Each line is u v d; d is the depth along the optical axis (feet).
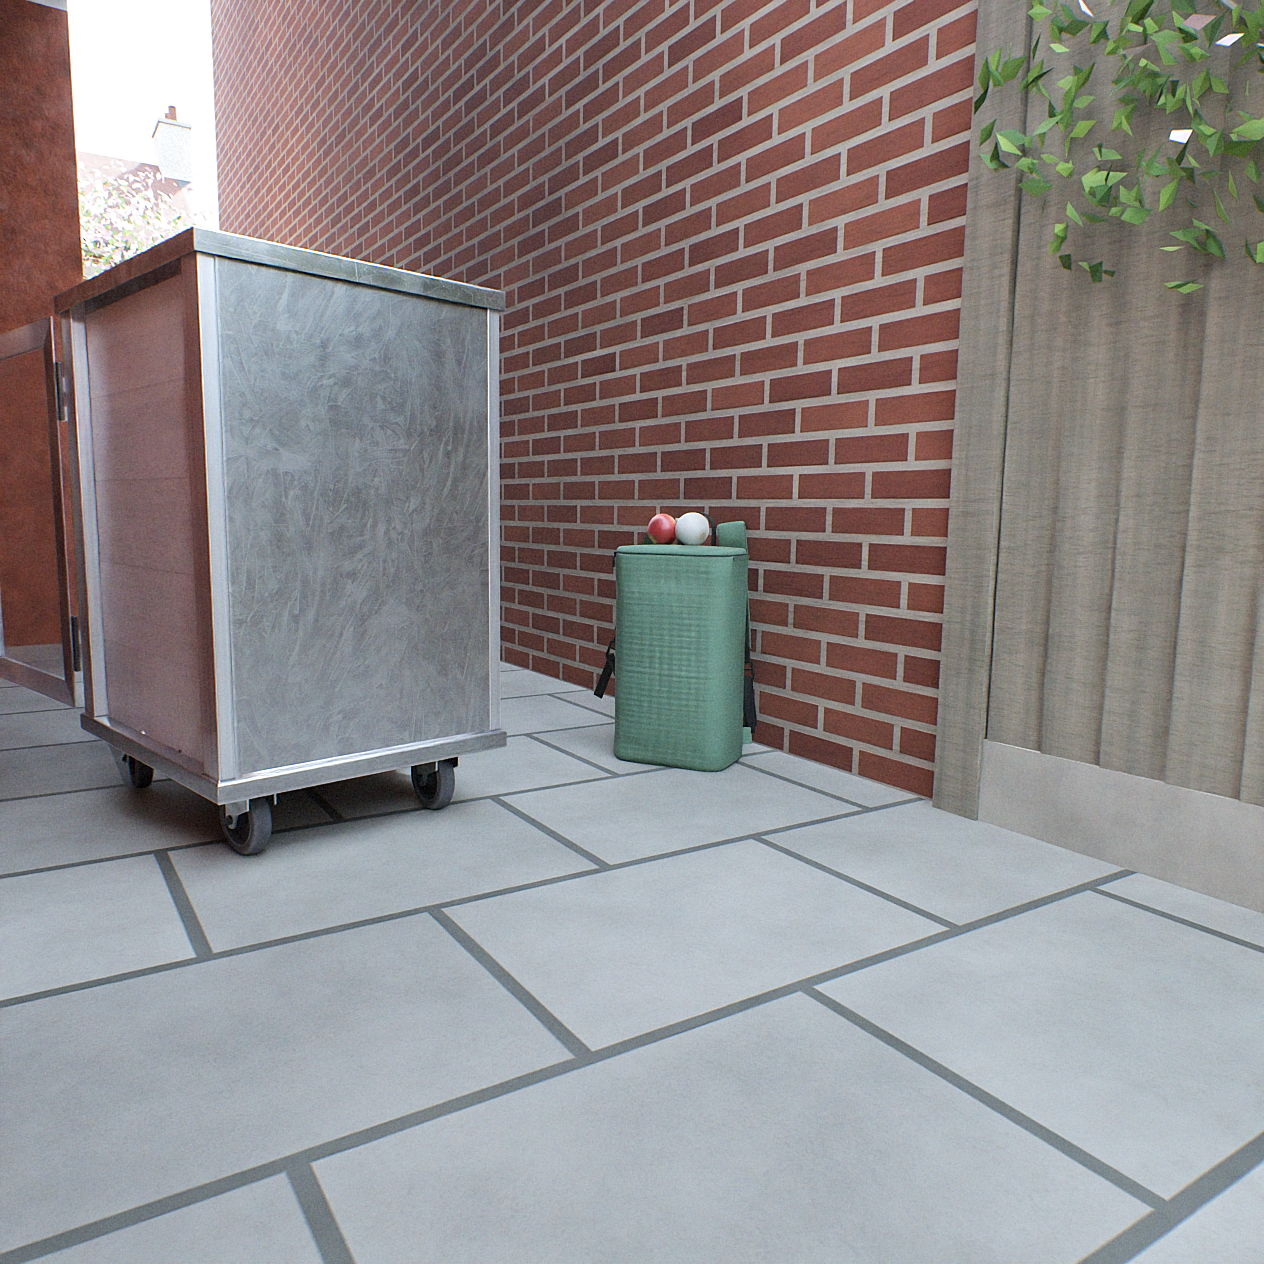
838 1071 3.246
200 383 4.496
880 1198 2.646
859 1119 2.990
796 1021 3.561
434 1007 3.621
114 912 4.417
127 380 5.422
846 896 4.733
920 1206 2.618
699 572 6.769
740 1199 2.634
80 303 5.590
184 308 4.557
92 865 4.985
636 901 4.633
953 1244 2.483
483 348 5.570
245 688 4.776
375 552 5.210
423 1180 2.689
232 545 4.657
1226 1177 2.752
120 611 5.838
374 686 5.290
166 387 5.018
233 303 4.543
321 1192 2.636
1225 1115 3.039
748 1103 3.062
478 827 5.673
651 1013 3.602
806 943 4.209
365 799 6.182
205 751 4.829
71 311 5.791
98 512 5.981
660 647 6.934
